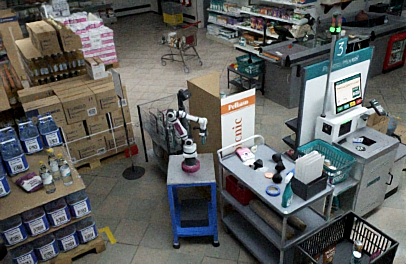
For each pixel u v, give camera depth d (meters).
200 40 9.836
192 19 11.290
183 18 11.771
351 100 3.347
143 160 4.799
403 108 5.637
